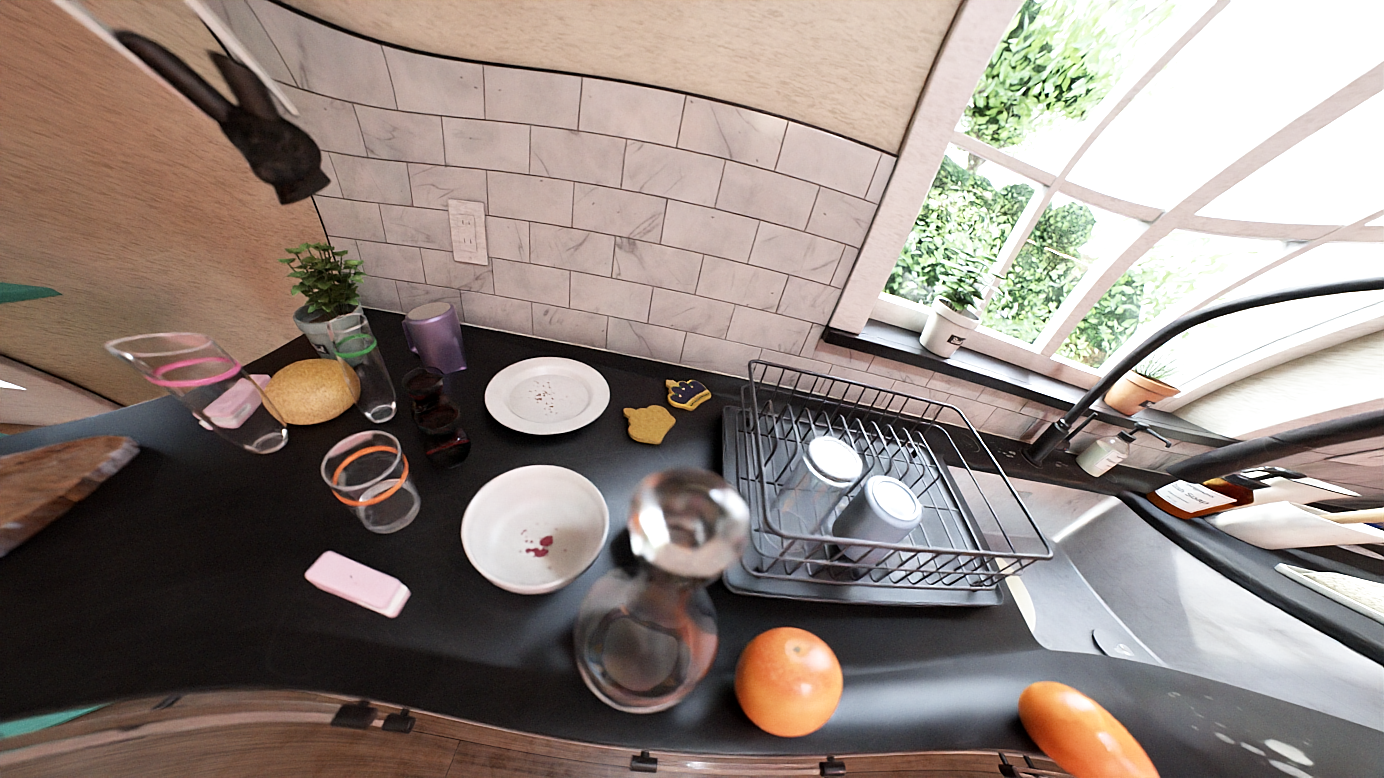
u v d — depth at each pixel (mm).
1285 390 754
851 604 429
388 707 819
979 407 784
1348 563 722
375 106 465
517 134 498
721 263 623
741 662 310
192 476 358
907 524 394
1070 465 809
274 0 408
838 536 462
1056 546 911
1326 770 390
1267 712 419
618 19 406
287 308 712
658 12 400
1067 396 752
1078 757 285
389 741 771
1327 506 927
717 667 348
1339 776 390
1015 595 675
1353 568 711
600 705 301
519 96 463
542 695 296
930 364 696
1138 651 697
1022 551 878
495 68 438
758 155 509
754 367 755
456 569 365
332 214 571
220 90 473
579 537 418
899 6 378
